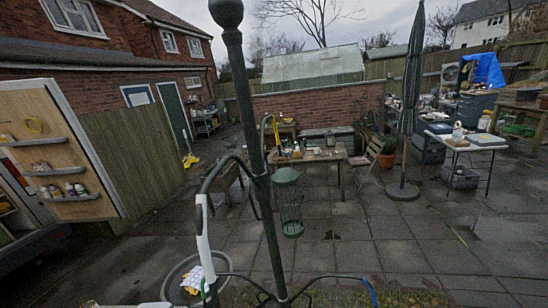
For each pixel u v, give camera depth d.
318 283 2.172
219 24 0.328
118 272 2.667
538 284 1.954
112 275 2.638
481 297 1.887
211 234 3.088
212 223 3.323
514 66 7.091
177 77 7.596
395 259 2.315
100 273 2.697
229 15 0.314
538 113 3.753
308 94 5.054
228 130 9.181
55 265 2.955
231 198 3.941
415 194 3.222
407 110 2.860
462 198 3.103
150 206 3.796
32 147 2.335
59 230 2.833
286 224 0.847
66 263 2.956
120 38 9.408
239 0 0.314
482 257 2.224
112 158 3.200
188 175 5.188
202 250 0.223
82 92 4.583
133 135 3.523
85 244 3.269
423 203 3.107
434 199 3.158
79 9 7.996
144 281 2.485
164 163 4.118
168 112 7.033
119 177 3.290
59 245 3.336
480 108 5.278
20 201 2.598
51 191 2.469
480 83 7.348
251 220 3.267
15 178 2.554
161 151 4.056
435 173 3.822
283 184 0.695
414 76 2.658
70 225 3.348
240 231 3.066
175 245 2.970
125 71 5.589
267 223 0.473
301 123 5.356
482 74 7.183
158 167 3.981
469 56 7.692
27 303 2.481
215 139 8.055
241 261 2.562
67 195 2.561
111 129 3.198
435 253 2.323
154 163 3.900
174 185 4.350
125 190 3.373
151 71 6.442
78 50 7.793
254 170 0.424
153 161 3.880
